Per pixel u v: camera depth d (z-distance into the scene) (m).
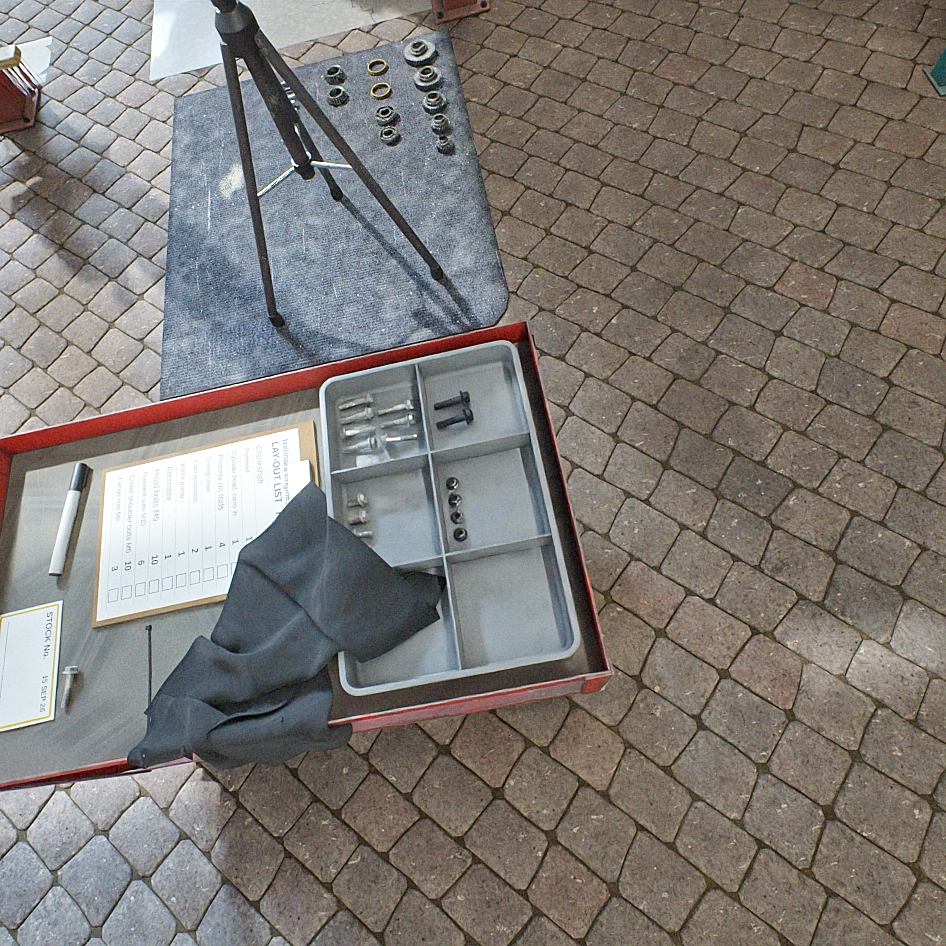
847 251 1.363
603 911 0.977
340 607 0.697
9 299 1.672
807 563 1.130
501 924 0.988
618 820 1.020
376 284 1.504
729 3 1.710
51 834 1.136
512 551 0.742
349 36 1.889
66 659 0.775
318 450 0.837
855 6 1.637
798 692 1.055
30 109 1.954
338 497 0.784
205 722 0.676
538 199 1.542
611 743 1.064
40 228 1.758
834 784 0.997
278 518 0.797
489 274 1.468
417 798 1.074
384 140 1.672
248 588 0.770
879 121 1.486
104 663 0.766
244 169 1.183
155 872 1.091
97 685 0.757
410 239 1.378
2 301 1.670
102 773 0.955
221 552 0.795
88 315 1.607
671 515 1.199
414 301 1.469
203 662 0.743
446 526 0.767
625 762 1.050
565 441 1.287
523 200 1.548
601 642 0.651
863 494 1.162
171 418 0.886
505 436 0.760
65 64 2.037
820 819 0.982
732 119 1.552
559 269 1.453
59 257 1.703
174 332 1.537
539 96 1.684
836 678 1.054
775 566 1.135
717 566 1.150
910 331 1.272
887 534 1.129
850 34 1.603
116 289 1.628
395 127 1.702
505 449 0.792
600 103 1.637
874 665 1.052
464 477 0.788
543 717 1.095
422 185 1.607
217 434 0.870
